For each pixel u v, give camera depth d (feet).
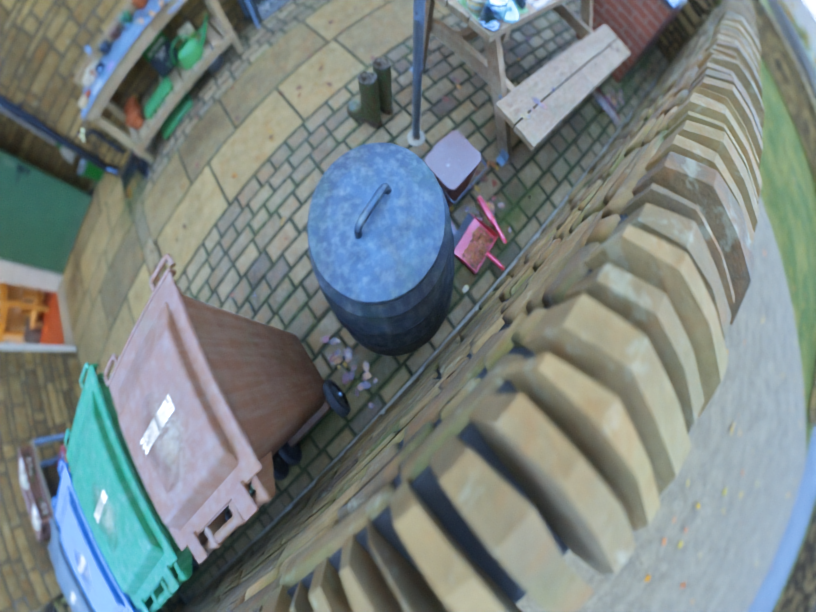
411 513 1.113
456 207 5.315
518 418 1.098
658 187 1.234
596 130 5.428
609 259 1.342
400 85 5.518
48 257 4.402
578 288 1.384
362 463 2.775
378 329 3.177
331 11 5.711
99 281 5.319
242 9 5.518
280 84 5.575
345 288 2.468
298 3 5.772
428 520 1.063
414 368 5.126
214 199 5.373
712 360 0.920
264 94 5.533
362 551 1.372
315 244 2.489
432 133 5.405
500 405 1.239
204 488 1.748
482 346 2.399
